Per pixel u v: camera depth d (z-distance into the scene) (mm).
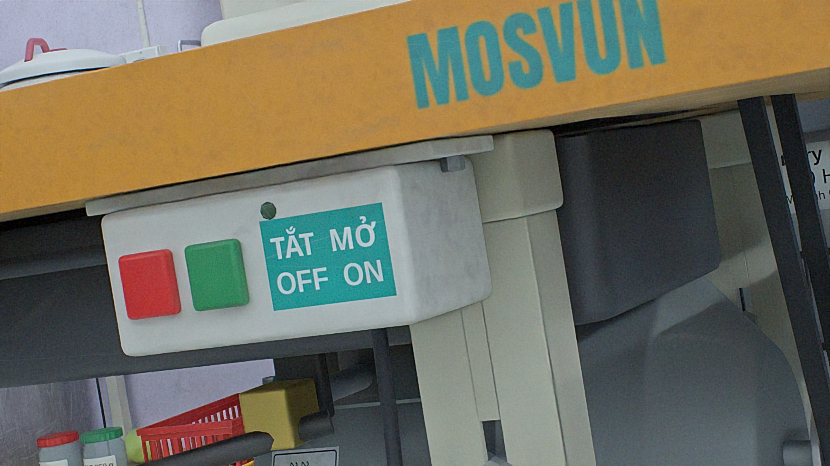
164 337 517
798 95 752
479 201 534
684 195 672
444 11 446
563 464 538
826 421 716
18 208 521
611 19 424
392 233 476
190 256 502
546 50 434
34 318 686
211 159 486
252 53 475
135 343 522
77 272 673
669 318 733
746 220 870
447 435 556
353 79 461
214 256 498
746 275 873
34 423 3334
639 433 699
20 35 3529
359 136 462
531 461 543
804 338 702
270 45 472
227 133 482
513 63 438
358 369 717
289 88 471
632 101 424
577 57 430
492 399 547
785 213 680
